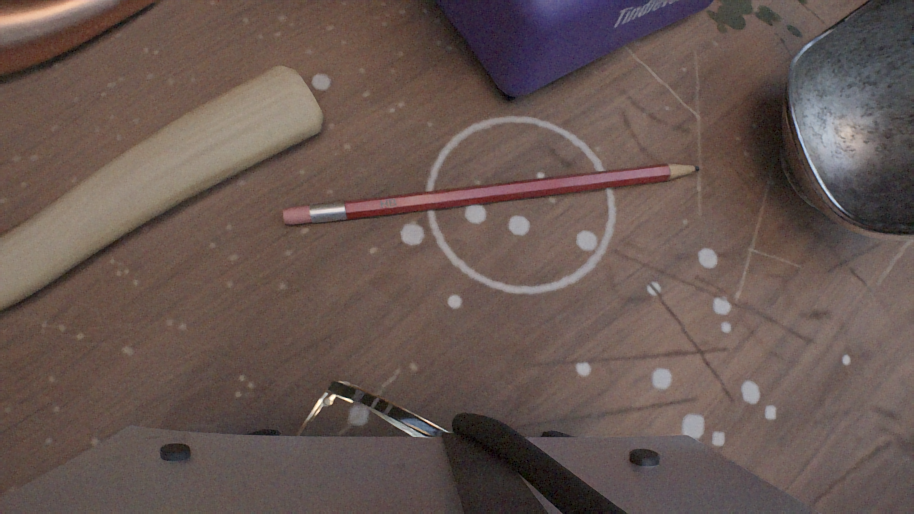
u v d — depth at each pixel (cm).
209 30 21.5
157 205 17.8
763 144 22.6
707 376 19.4
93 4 19.5
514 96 20.6
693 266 20.6
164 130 18.0
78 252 17.0
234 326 18.2
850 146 22.3
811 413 19.3
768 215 21.6
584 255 20.3
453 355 18.7
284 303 18.6
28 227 16.5
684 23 24.2
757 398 19.3
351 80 21.5
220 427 17.3
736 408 19.1
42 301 17.7
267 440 10.5
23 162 19.1
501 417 18.2
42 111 19.8
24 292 16.6
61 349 17.3
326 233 19.5
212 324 18.2
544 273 19.9
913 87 20.7
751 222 21.4
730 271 20.7
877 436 19.3
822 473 18.7
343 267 19.2
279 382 17.9
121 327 17.8
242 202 19.5
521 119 21.7
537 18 16.3
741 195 21.7
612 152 21.7
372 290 19.1
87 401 16.9
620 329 19.6
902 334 20.7
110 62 20.7
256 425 17.4
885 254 21.8
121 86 20.4
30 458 16.2
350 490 8.3
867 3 18.8
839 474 18.7
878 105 21.5
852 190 21.8
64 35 19.5
